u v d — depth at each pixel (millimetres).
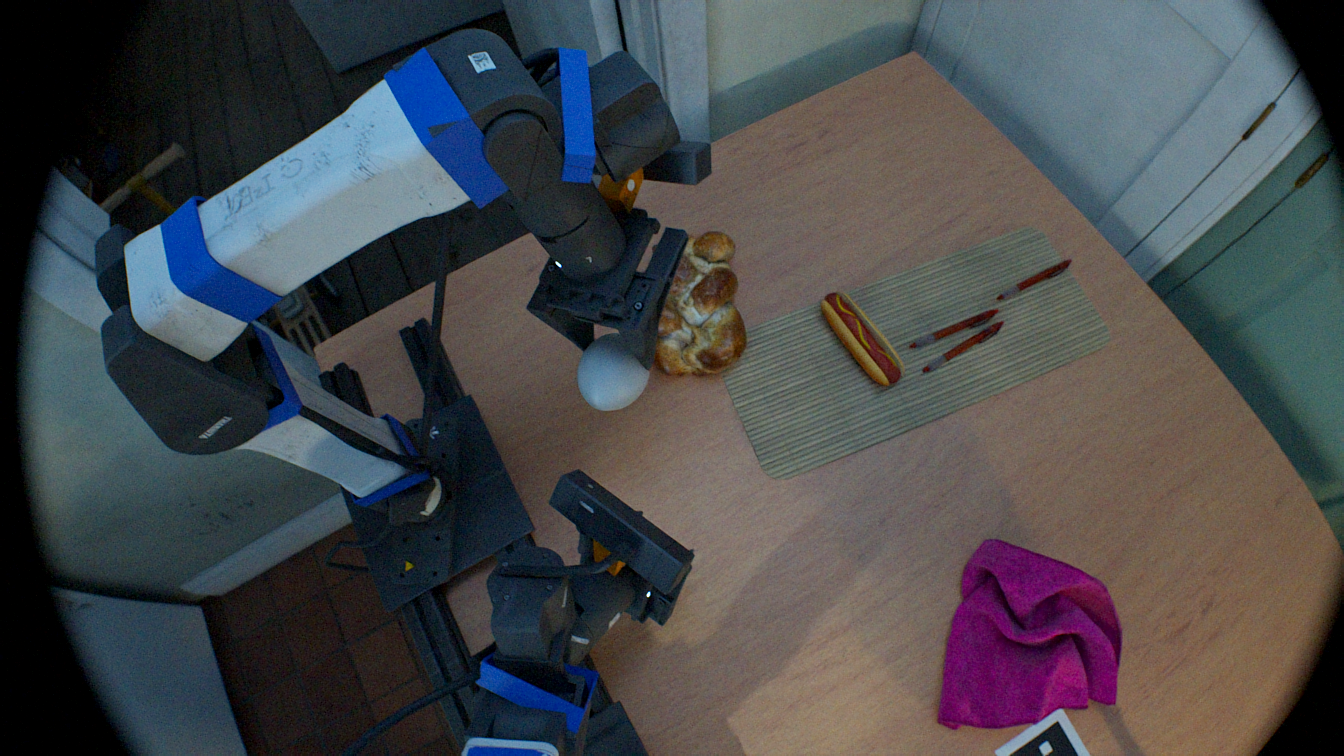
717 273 762
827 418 755
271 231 279
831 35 1004
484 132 298
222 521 1241
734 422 762
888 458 737
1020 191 876
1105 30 771
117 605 1155
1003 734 617
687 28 822
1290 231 675
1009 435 740
